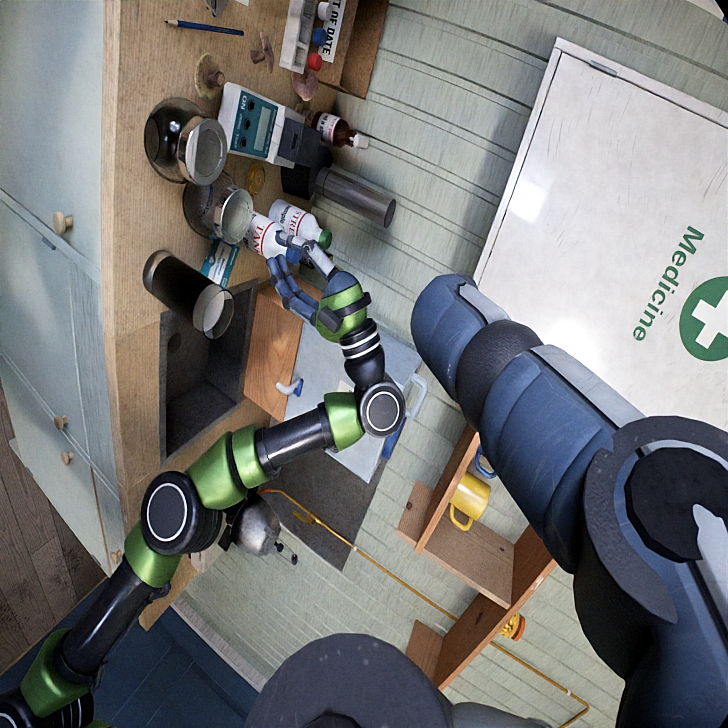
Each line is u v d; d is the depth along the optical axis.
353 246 0.916
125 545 0.464
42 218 0.554
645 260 0.498
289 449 0.512
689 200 0.446
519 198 0.562
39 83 0.454
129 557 0.452
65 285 0.576
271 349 0.881
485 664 1.147
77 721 0.443
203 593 1.944
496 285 0.622
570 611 0.938
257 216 0.657
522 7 0.597
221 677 1.786
